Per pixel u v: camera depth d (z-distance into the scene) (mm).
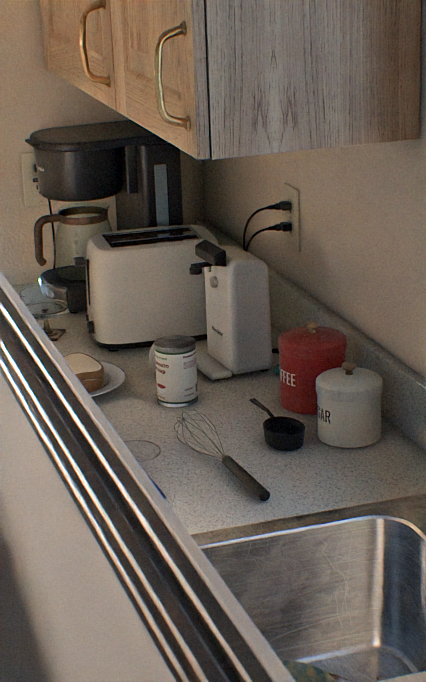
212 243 2348
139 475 563
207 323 2446
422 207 1998
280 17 1856
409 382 2074
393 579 1866
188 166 3018
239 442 2113
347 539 1849
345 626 1882
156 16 1988
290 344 2184
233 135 1886
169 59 1953
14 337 752
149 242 2552
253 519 1861
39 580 848
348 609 1876
